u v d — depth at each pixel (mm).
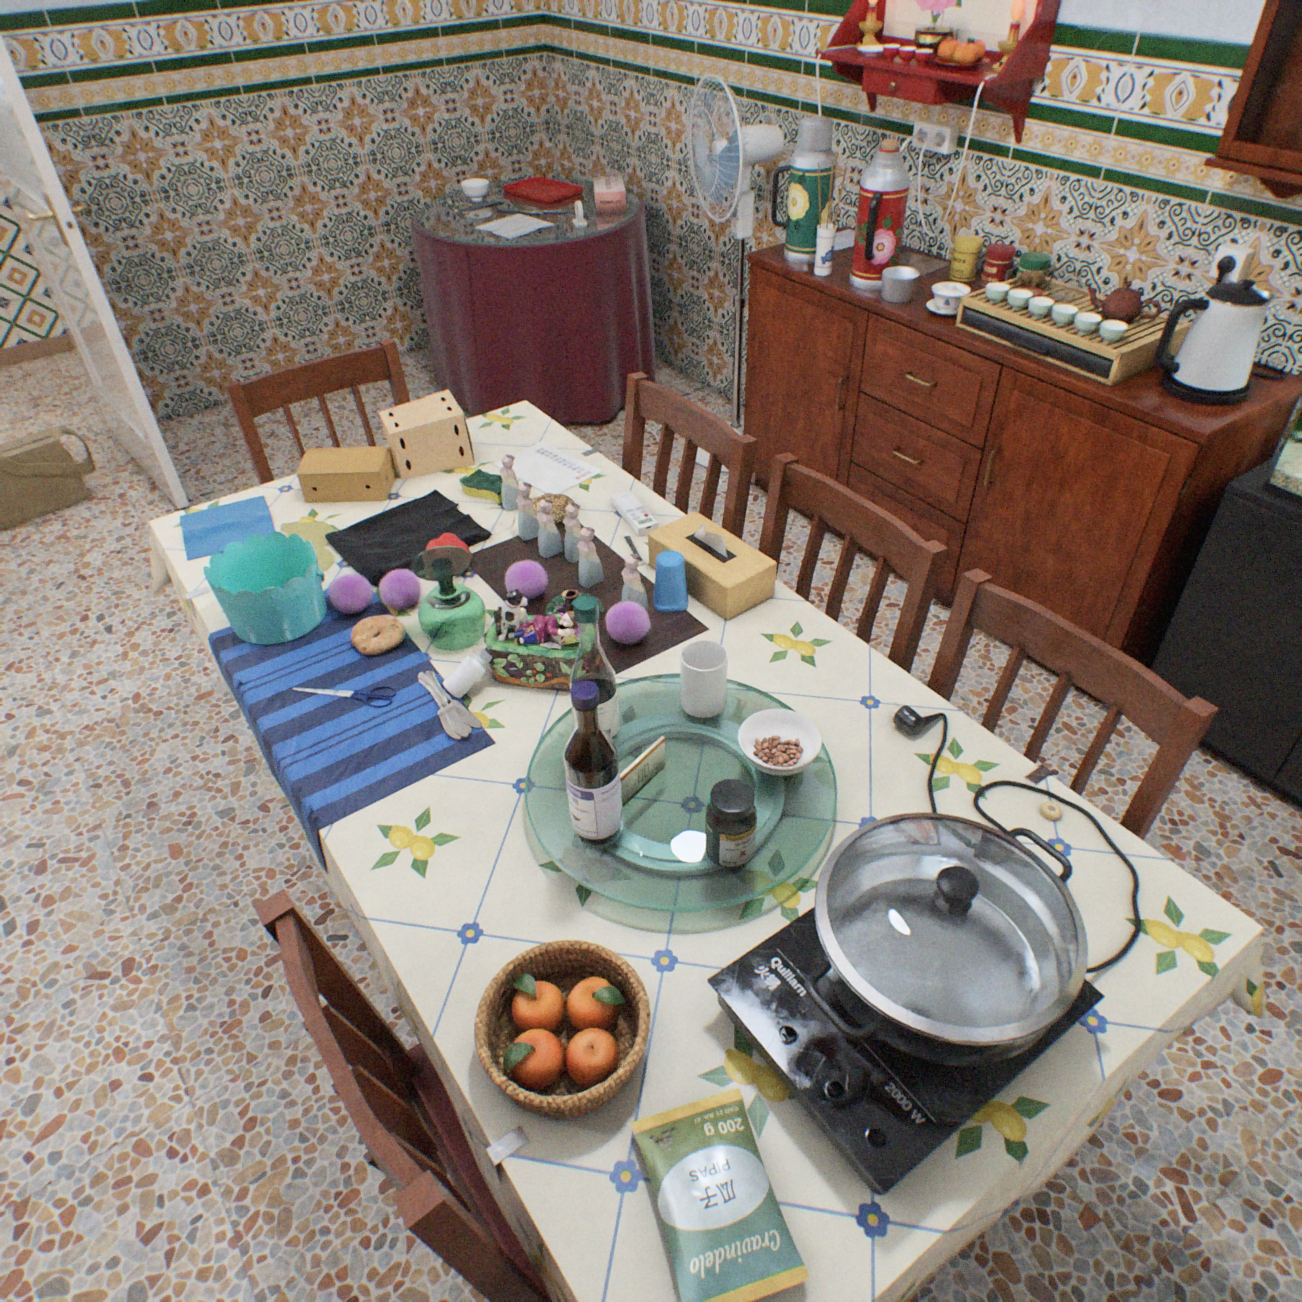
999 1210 1049
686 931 1212
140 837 2309
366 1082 995
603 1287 914
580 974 1157
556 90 4211
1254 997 1269
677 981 1159
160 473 3428
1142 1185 1654
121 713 2649
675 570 1666
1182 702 1259
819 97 2742
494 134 4223
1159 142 2245
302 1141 1751
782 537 1877
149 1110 1802
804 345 2900
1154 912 1213
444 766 1441
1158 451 2094
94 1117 1795
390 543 1898
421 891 1270
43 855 2275
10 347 4514
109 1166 1726
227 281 3904
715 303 3874
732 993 1077
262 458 2191
